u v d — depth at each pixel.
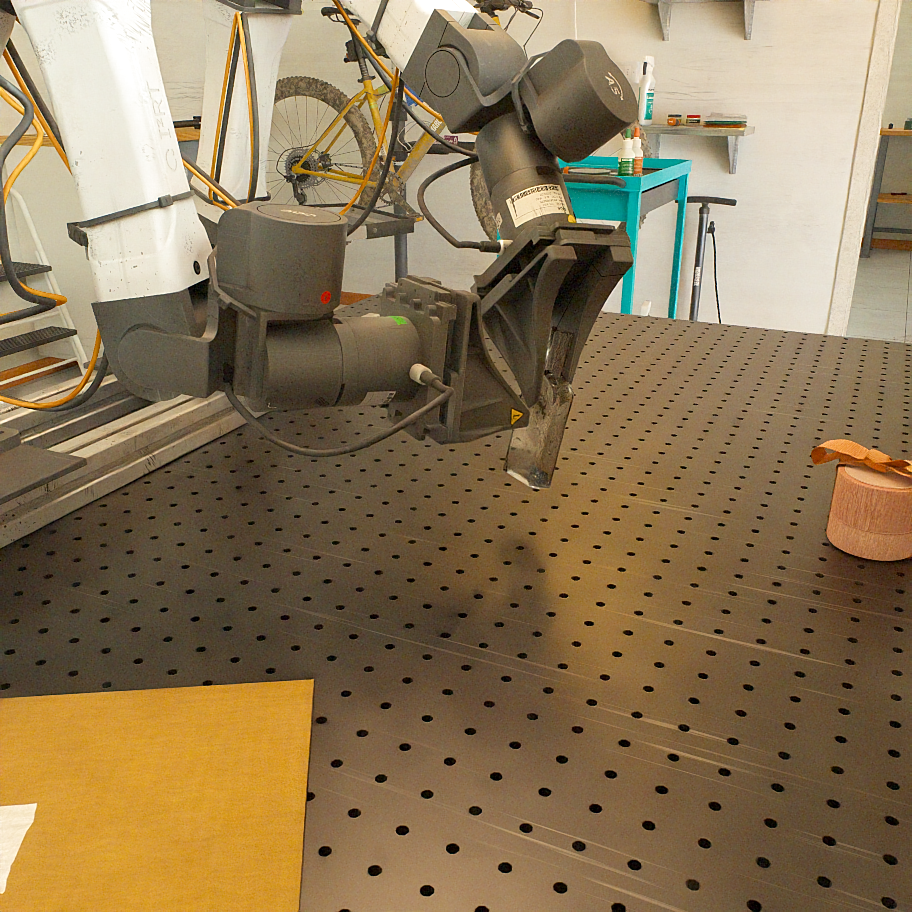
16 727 0.475
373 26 0.705
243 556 0.655
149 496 0.749
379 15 0.698
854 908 0.378
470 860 0.401
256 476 0.791
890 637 0.562
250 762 0.451
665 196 2.843
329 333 0.559
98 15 0.485
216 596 0.604
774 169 3.712
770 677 0.524
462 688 0.514
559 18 3.863
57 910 0.370
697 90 3.732
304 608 0.591
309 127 4.539
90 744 0.463
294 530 0.693
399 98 0.755
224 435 0.877
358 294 4.741
